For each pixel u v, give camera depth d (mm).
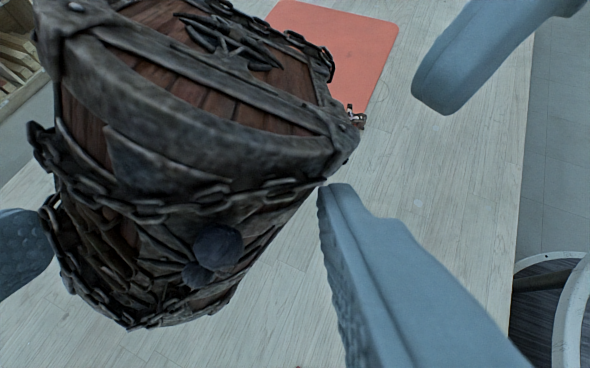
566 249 1252
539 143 1518
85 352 341
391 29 600
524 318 551
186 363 331
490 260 372
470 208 407
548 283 489
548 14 66
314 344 335
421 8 636
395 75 540
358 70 546
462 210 406
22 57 1731
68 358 338
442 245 384
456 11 626
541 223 1312
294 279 371
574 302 364
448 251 380
